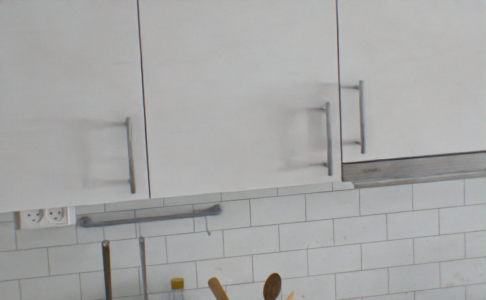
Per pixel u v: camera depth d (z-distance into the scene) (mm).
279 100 2378
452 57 2454
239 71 2348
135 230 2681
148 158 2332
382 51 2414
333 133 2418
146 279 2631
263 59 2356
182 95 2328
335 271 2817
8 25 2224
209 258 2735
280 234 2768
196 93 2334
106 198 2324
